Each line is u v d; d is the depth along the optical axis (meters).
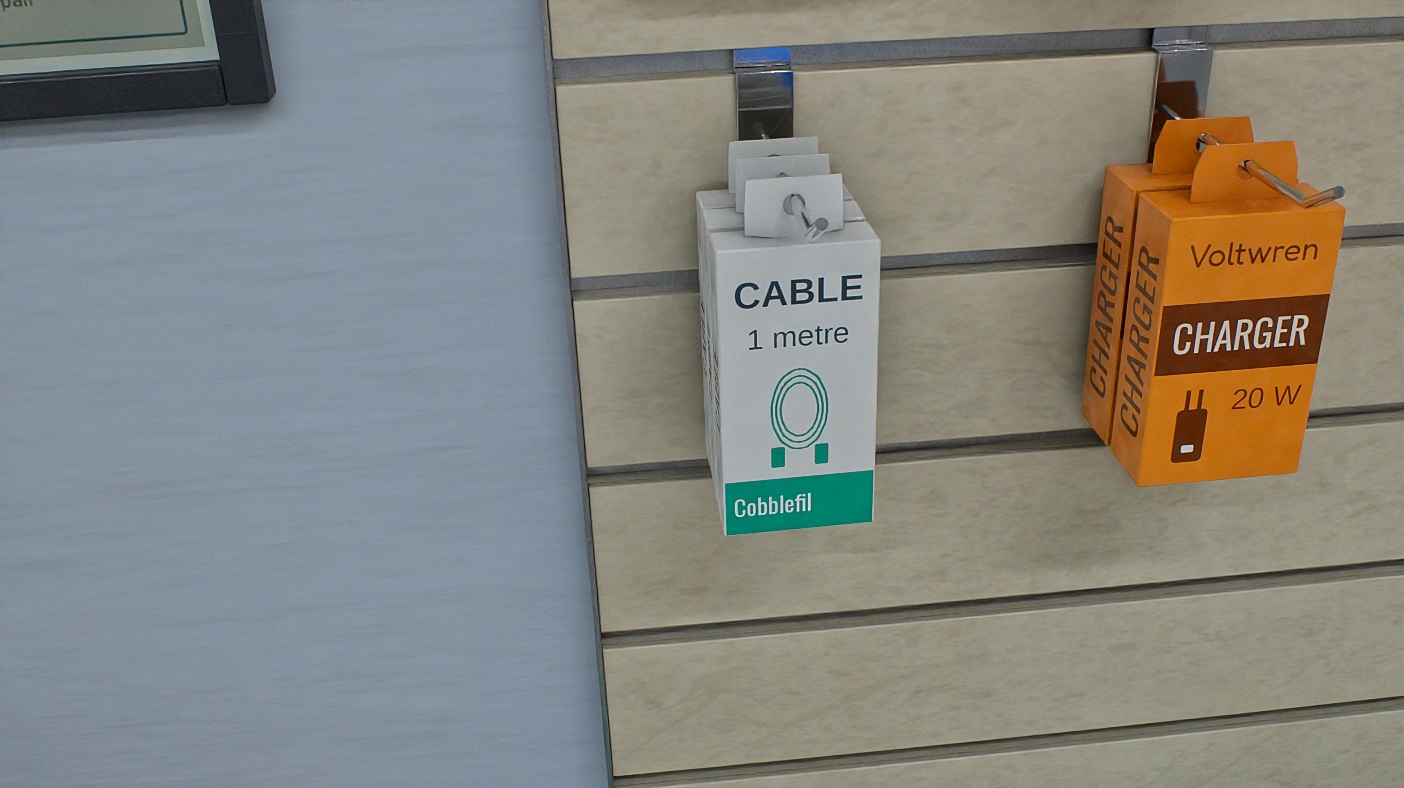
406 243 0.622
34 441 0.649
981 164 0.612
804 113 0.593
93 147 0.588
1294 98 0.612
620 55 0.574
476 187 0.614
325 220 0.613
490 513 0.692
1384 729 0.800
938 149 0.607
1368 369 0.683
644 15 0.567
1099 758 0.786
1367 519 0.727
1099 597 0.741
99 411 0.645
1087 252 0.652
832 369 0.550
